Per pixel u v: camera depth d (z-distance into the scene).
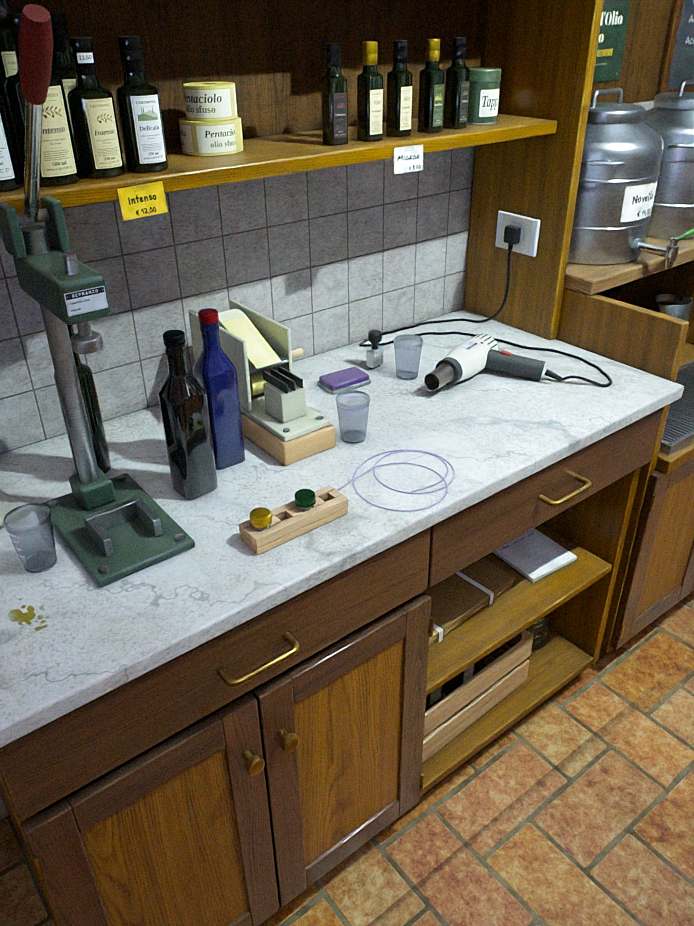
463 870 1.594
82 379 1.191
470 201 1.848
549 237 1.682
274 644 1.091
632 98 2.060
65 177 1.033
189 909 1.240
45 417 1.376
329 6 1.399
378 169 1.621
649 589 1.965
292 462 1.306
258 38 1.340
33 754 0.894
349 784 1.402
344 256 1.658
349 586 1.147
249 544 1.100
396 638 1.289
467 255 1.899
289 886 1.401
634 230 1.733
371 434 1.398
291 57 1.393
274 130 1.431
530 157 1.653
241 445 1.298
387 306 1.800
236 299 1.529
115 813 1.035
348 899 1.545
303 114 1.456
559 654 1.967
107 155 1.065
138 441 1.386
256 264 1.526
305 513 1.130
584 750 1.847
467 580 1.711
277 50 1.371
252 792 1.206
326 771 1.333
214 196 1.409
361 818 1.485
